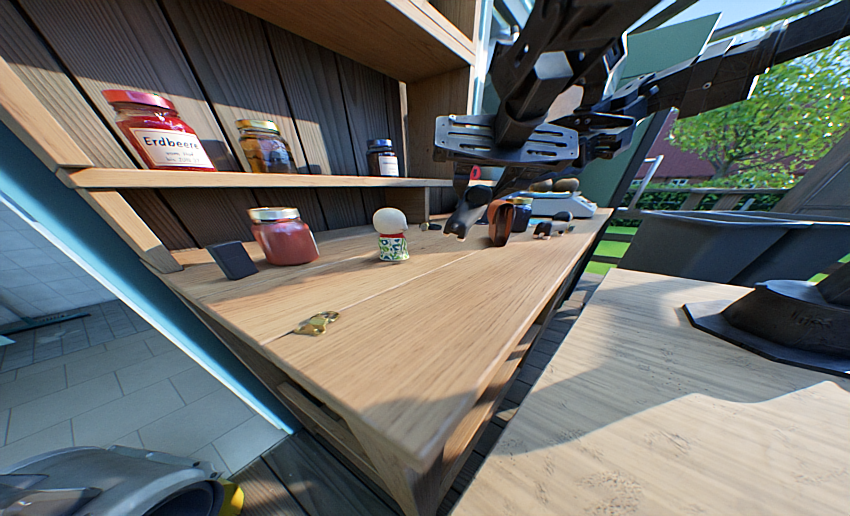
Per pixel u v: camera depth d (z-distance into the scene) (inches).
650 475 6.56
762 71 9.59
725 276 38.43
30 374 46.11
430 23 16.32
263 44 16.04
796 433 7.62
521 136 8.59
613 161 43.19
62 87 11.46
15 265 61.21
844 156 38.59
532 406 8.65
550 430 7.80
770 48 8.96
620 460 6.92
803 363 10.20
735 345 11.81
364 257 14.95
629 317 14.43
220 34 14.46
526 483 6.41
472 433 19.53
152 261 11.91
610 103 11.32
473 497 6.13
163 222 15.93
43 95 11.20
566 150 9.37
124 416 37.32
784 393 9.08
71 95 11.72
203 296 9.77
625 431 7.74
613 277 20.76
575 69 6.84
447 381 5.32
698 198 67.00
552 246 17.21
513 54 6.31
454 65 20.99
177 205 16.10
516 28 8.76
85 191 9.71
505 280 11.04
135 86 12.98
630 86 11.66
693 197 67.41
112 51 12.05
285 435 34.19
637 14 4.96
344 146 23.14
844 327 9.90
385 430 4.27
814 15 8.16
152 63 13.08
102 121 13.04
